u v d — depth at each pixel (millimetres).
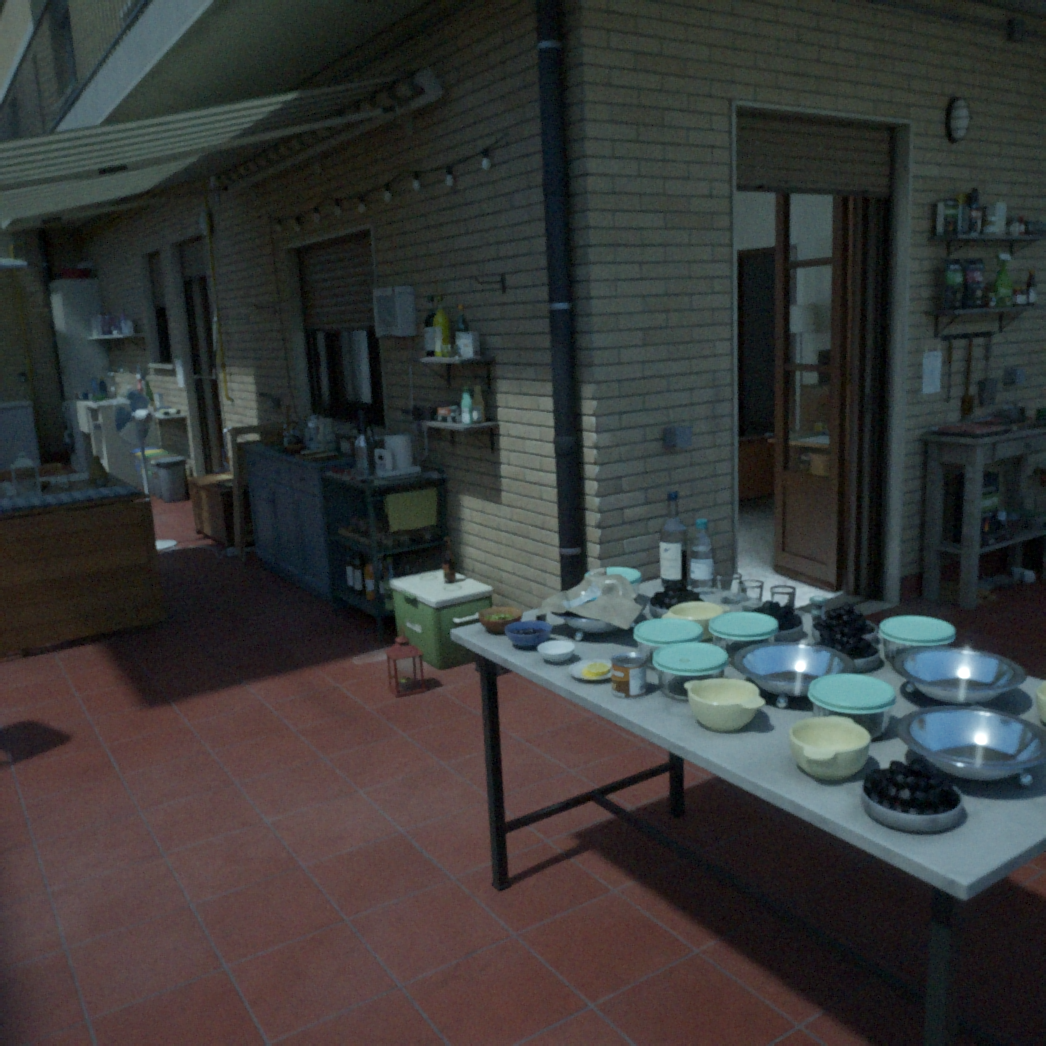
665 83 3751
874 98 4410
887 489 4986
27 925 2635
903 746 1773
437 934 2518
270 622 5288
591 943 2451
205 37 4717
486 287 4327
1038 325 5416
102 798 3352
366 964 2412
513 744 3626
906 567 5068
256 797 3310
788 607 2405
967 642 4439
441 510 4940
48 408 12645
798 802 1598
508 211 4089
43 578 4880
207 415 9149
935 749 1710
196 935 2560
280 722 3935
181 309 8876
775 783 1662
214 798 3316
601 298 3743
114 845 3037
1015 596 5074
